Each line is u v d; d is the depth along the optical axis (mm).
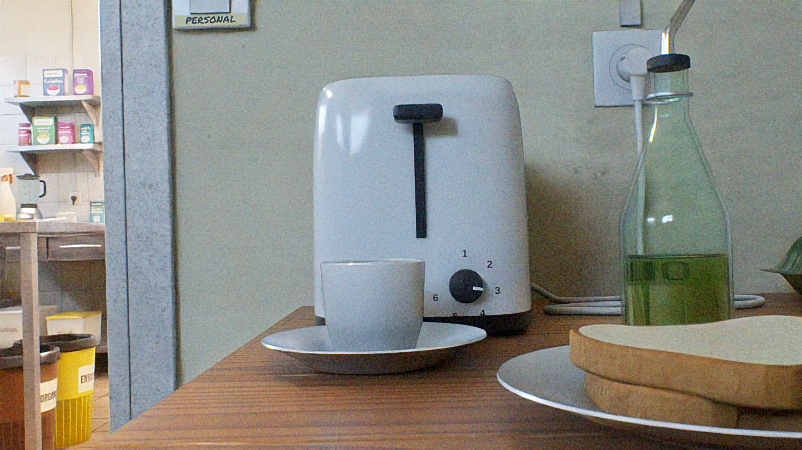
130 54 871
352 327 440
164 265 868
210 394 389
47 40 5453
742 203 871
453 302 552
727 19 873
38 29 5455
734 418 250
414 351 404
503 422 316
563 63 875
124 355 868
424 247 554
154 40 871
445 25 878
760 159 871
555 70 876
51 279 5432
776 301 757
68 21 5452
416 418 327
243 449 287
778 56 872
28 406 2701
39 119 5285
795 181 870
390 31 879
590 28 875
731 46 873
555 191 874
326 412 342
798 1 872
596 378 305
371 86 566
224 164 880
